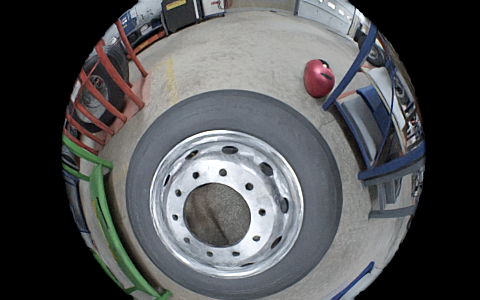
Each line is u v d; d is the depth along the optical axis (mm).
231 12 1734
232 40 1081
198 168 400
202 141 502
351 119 631
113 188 637
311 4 1209
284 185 448
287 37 1153
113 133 769
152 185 423
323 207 386
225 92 536
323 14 1591
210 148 458
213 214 629
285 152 459
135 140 751
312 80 686
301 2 1257
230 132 478
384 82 244
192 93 843
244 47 1021
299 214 408
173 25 1180
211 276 327
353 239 521
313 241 350
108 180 653
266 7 1714
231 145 491
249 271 346
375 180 501
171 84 887
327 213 376
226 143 499
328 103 720
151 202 406
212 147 467
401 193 517
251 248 329
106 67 238
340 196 411
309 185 420
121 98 697
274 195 382
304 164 436
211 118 487
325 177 415
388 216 299
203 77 888
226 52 993
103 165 562
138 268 418
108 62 225
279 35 1160
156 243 347
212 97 514
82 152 266
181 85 874
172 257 339
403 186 537
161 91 871
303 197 422
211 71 907
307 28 1453
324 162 433
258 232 345
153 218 385
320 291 366
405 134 229
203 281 301
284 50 1021
